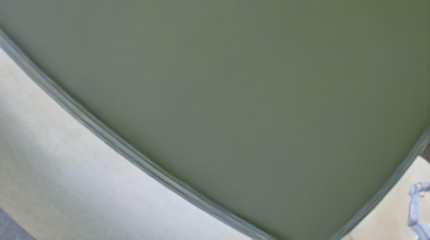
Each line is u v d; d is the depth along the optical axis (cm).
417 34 61.7
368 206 79.0
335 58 65.4
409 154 74.2
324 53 65.1
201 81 67.7
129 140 72.8
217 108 69.9
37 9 60.3
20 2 59.1
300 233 84.5
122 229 68.1
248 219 81.6
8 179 48.7
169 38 64.3
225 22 63.1
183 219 94.0
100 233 60.7
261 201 79.3
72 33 63.2
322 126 71.5
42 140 69.9
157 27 63.4
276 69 66.6
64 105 66.1
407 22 60.7
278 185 77.4
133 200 82.8
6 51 60.5
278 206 80.0
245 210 80.3
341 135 72.5
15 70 80.9
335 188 78.5
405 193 246.2
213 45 64.9
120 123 71.2
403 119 71.0
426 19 59.6
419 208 210.6
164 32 63.8
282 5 61.4
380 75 66.5
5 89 69.4
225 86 68.1
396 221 232.2
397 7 59.5
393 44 63.3
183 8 61.9
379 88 67.8
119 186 83.2
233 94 68.7
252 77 67.3
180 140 72.7
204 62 66.2
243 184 77.1
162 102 69.4
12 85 74.1
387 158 75.5
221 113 70.3
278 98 69.0
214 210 76.1
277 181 77.0
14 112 66.8
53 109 85.8
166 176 72.5
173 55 65.6
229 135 72.2
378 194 78.8
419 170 244.5
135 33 63.7
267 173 76.0
